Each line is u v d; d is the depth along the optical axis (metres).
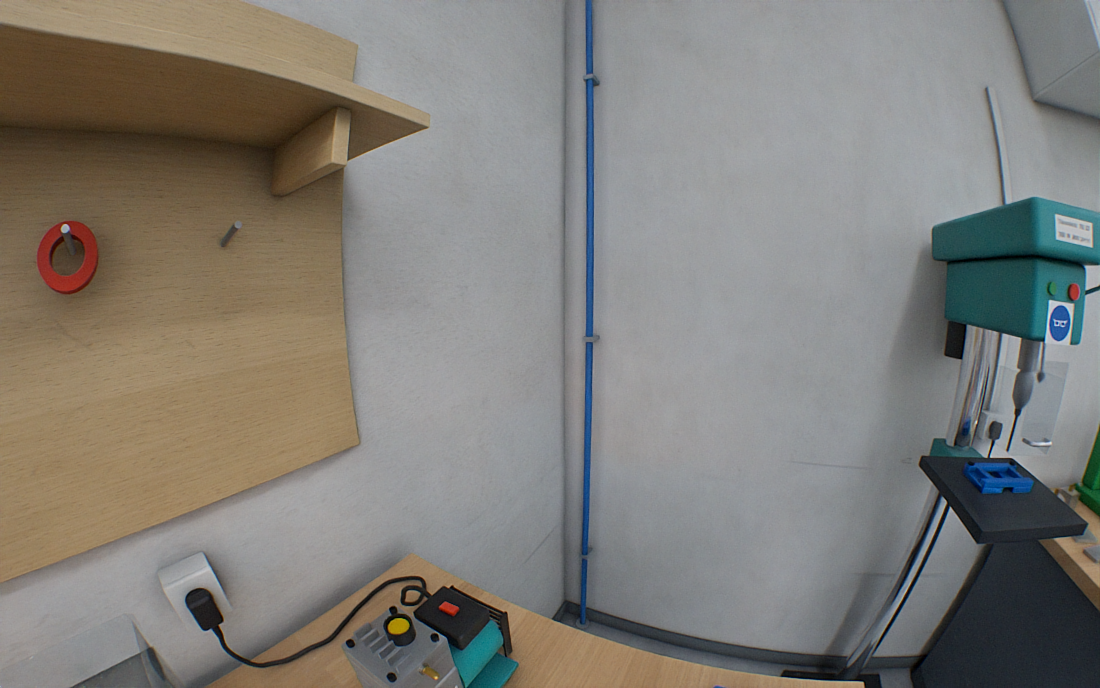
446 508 0.713
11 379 0.093
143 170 0.206
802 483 0.905
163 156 0.223
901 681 0.672
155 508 0.228
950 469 0.494
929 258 0.683
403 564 0.547
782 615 0.956
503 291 0.859
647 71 0.931
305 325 0.421
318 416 0.442
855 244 0.774
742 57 0.809
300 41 0.330
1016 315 0.351
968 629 0.515
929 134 0.621
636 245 1.033
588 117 0.982
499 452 0.884
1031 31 0.305
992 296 0.424
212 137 0.263
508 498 0.930
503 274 0.853
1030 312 0.314
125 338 0.213
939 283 0.678
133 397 0.220
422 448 0.651
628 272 1.055
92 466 0.167
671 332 1.025
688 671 0.353
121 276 0.204
